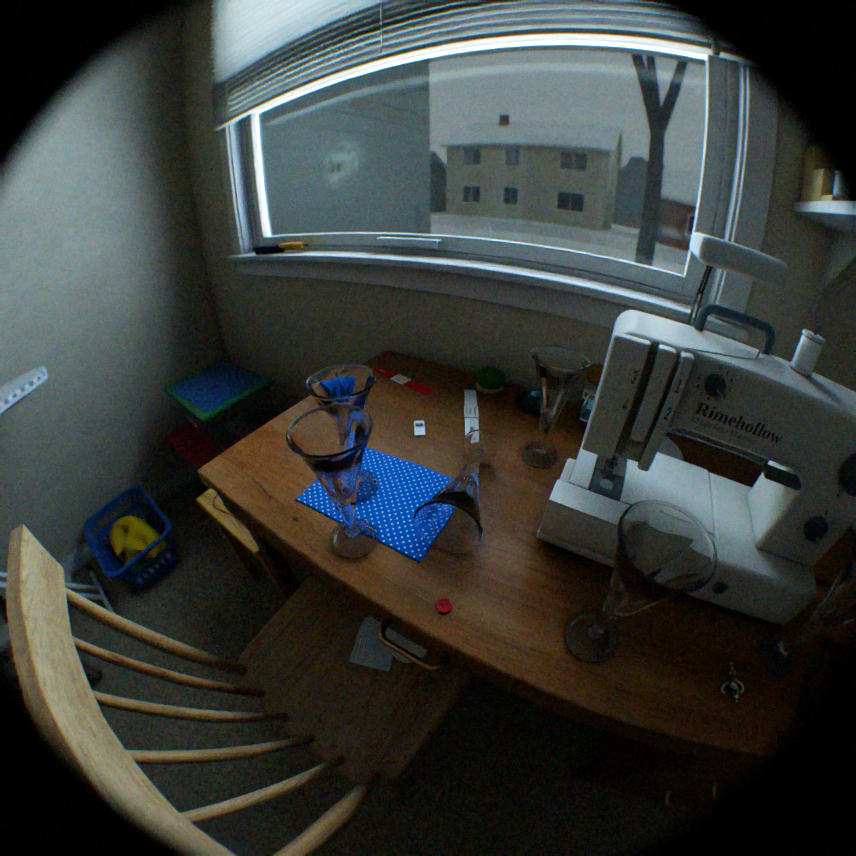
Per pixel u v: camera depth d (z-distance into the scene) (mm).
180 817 113
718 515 356
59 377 888
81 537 1068
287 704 482
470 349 837
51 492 928
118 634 877
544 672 306
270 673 527
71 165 643
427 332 879
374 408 721
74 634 821
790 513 261
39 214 625
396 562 429
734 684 236
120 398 1138
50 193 626
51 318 802
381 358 918
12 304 654
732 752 184
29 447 825
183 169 1016
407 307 872
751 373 242
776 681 223
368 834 509
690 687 258
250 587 1122
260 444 626
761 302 431
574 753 663
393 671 547
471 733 747
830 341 367
